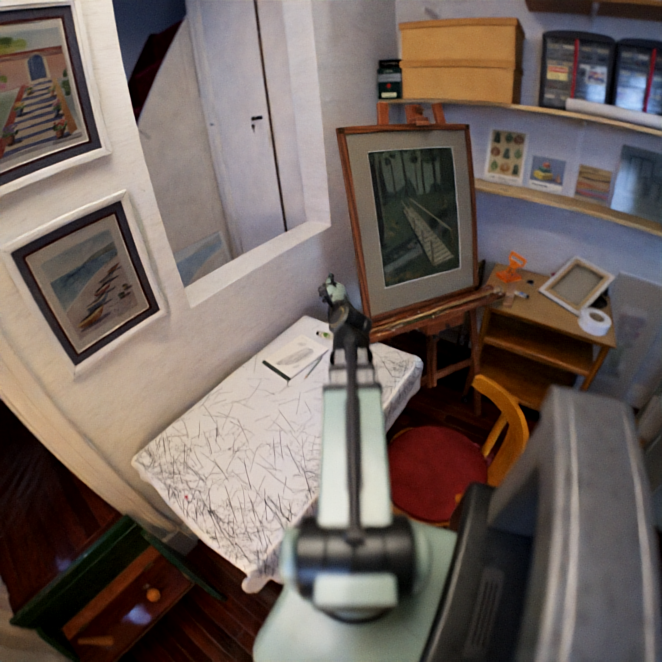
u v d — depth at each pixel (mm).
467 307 1348
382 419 472
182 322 1034
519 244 1735
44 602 692
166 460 913
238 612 1101
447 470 1097
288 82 1299
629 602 148
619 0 646
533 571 220
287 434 977
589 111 958
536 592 195
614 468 242
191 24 1295
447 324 1335
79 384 782
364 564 314
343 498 385
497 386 1030
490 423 1792
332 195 1466
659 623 128
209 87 1512
